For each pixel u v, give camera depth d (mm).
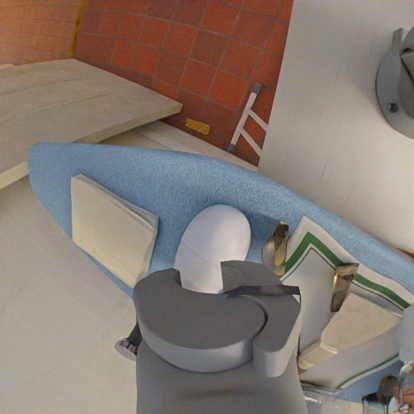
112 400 316
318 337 309
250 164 1167
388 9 163
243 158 1173
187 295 115
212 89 1073
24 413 226
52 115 687
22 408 231
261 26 867
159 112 981
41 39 1244
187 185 274
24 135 560
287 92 254
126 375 363
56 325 382
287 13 802
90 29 1112
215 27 930
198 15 924
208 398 59
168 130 1172
